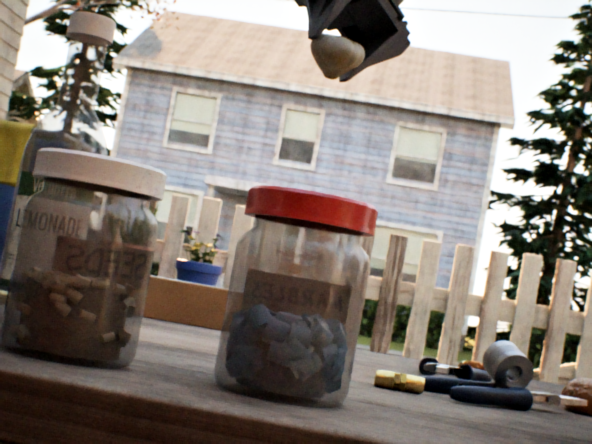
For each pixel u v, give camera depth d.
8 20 6.884
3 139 3.250
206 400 0.476
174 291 1.073
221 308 1.073
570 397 0.745
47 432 0.459
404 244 3.658
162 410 0.455
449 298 3.629
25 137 3.238
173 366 0.608
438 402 0.672
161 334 0.859
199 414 0.454
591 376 3.565
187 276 3.340
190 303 1.073
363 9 0.946
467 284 3.627
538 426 0.622
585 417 0.748
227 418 0.452
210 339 0.905
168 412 0.455
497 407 0.710
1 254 3.560
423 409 0.609
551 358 3.582
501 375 0.727
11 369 0.465
